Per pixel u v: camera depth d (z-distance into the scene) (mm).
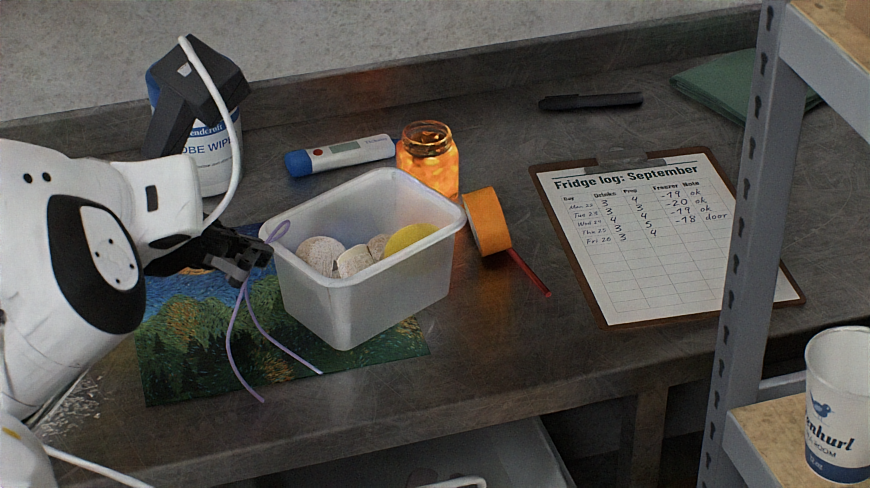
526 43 1858
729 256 1214
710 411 1313
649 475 1582
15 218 1008
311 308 1452
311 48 1794
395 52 1832
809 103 1830
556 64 1885
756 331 1234
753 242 1173
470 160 1745
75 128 1734
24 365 1022
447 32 1838
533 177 1707
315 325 1490
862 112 971
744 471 1266
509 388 1410
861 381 1216
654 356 1446
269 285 1546
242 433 1363
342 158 1724
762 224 1165
